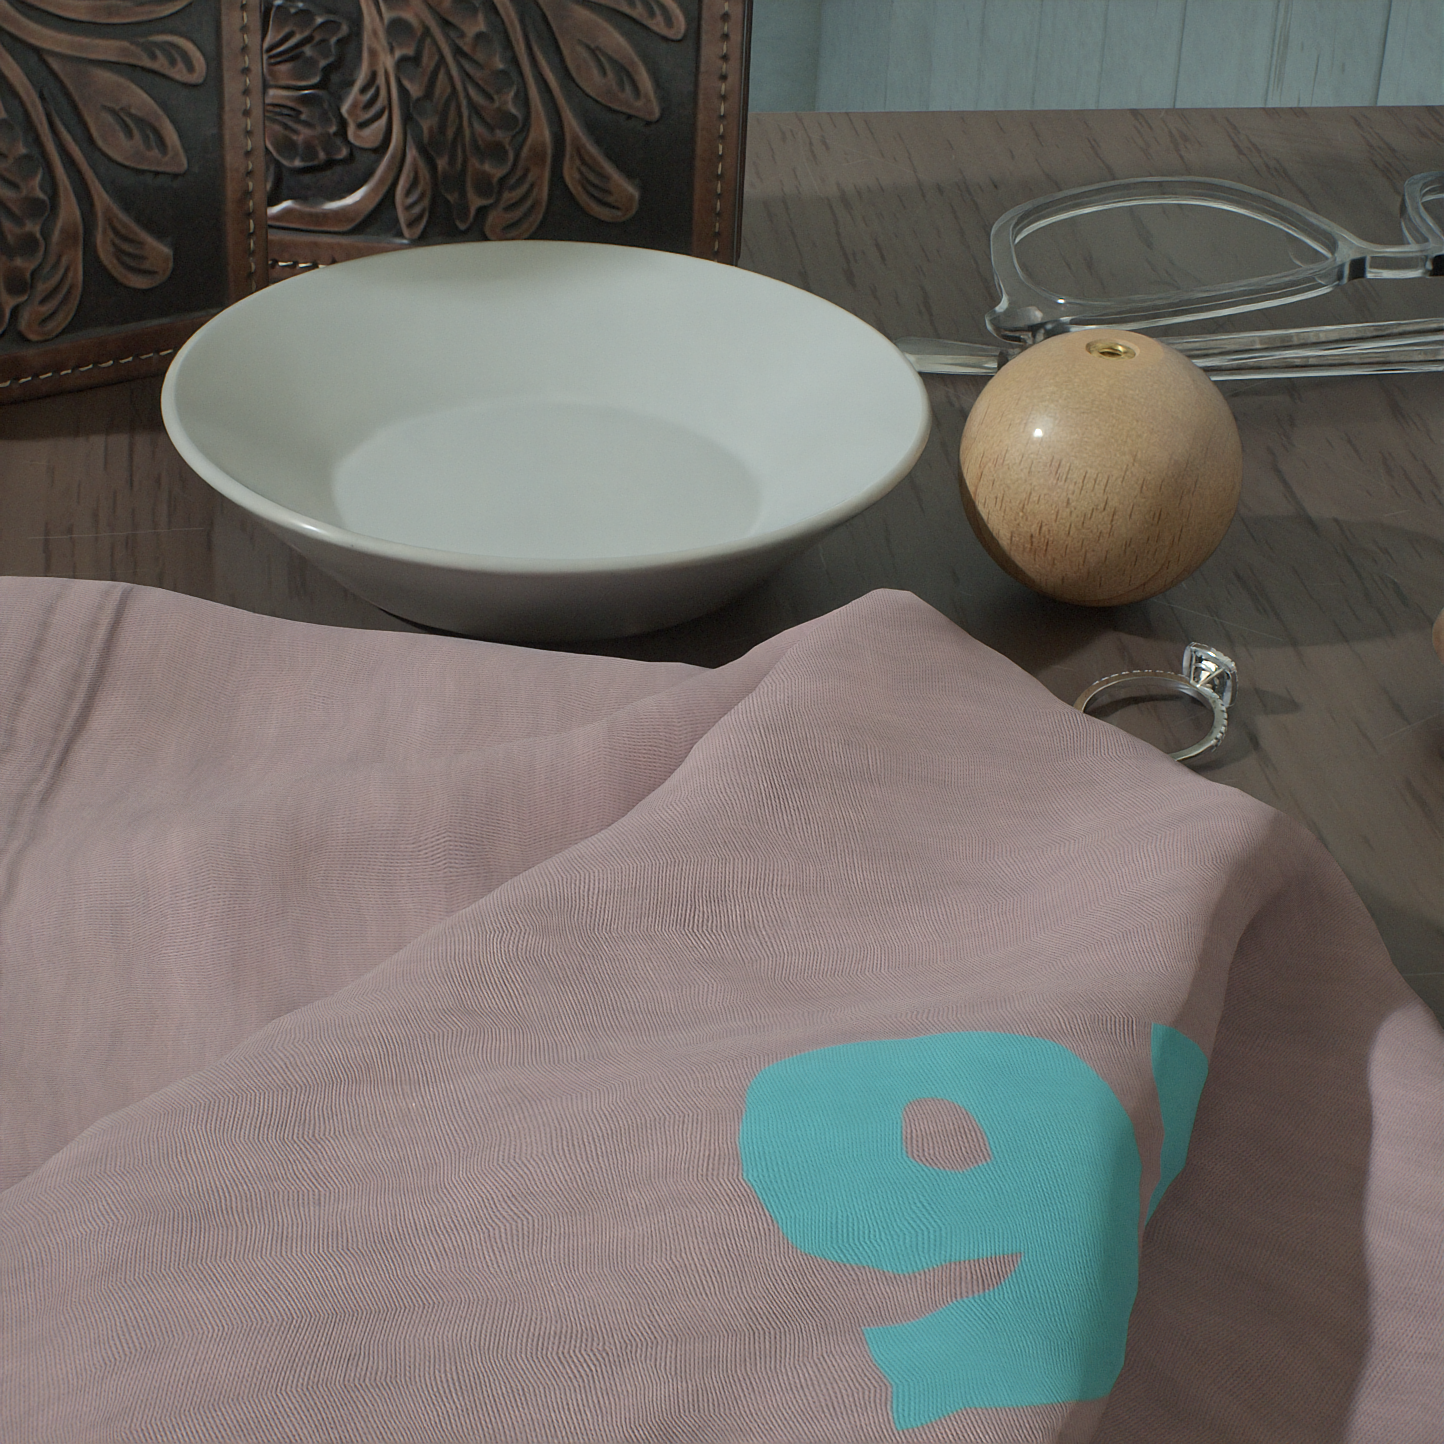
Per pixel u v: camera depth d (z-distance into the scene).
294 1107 0.327
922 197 0.609
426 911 0.385
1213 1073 0.366
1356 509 0.504
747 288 0.510
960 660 0.404
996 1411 0.289
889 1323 0.299
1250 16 1.087
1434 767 0.439
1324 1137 0.353
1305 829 0.386
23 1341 0.299
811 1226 0.309
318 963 0.379
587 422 0.502
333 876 0.386
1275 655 0.463
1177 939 0.352
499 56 0.540
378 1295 0.300
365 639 0.433
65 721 0.420
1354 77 0.989
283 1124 0.324
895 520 0.495
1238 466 0.460
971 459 0.461
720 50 0.536
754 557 0.436
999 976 0.354
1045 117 0.648
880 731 0.391
